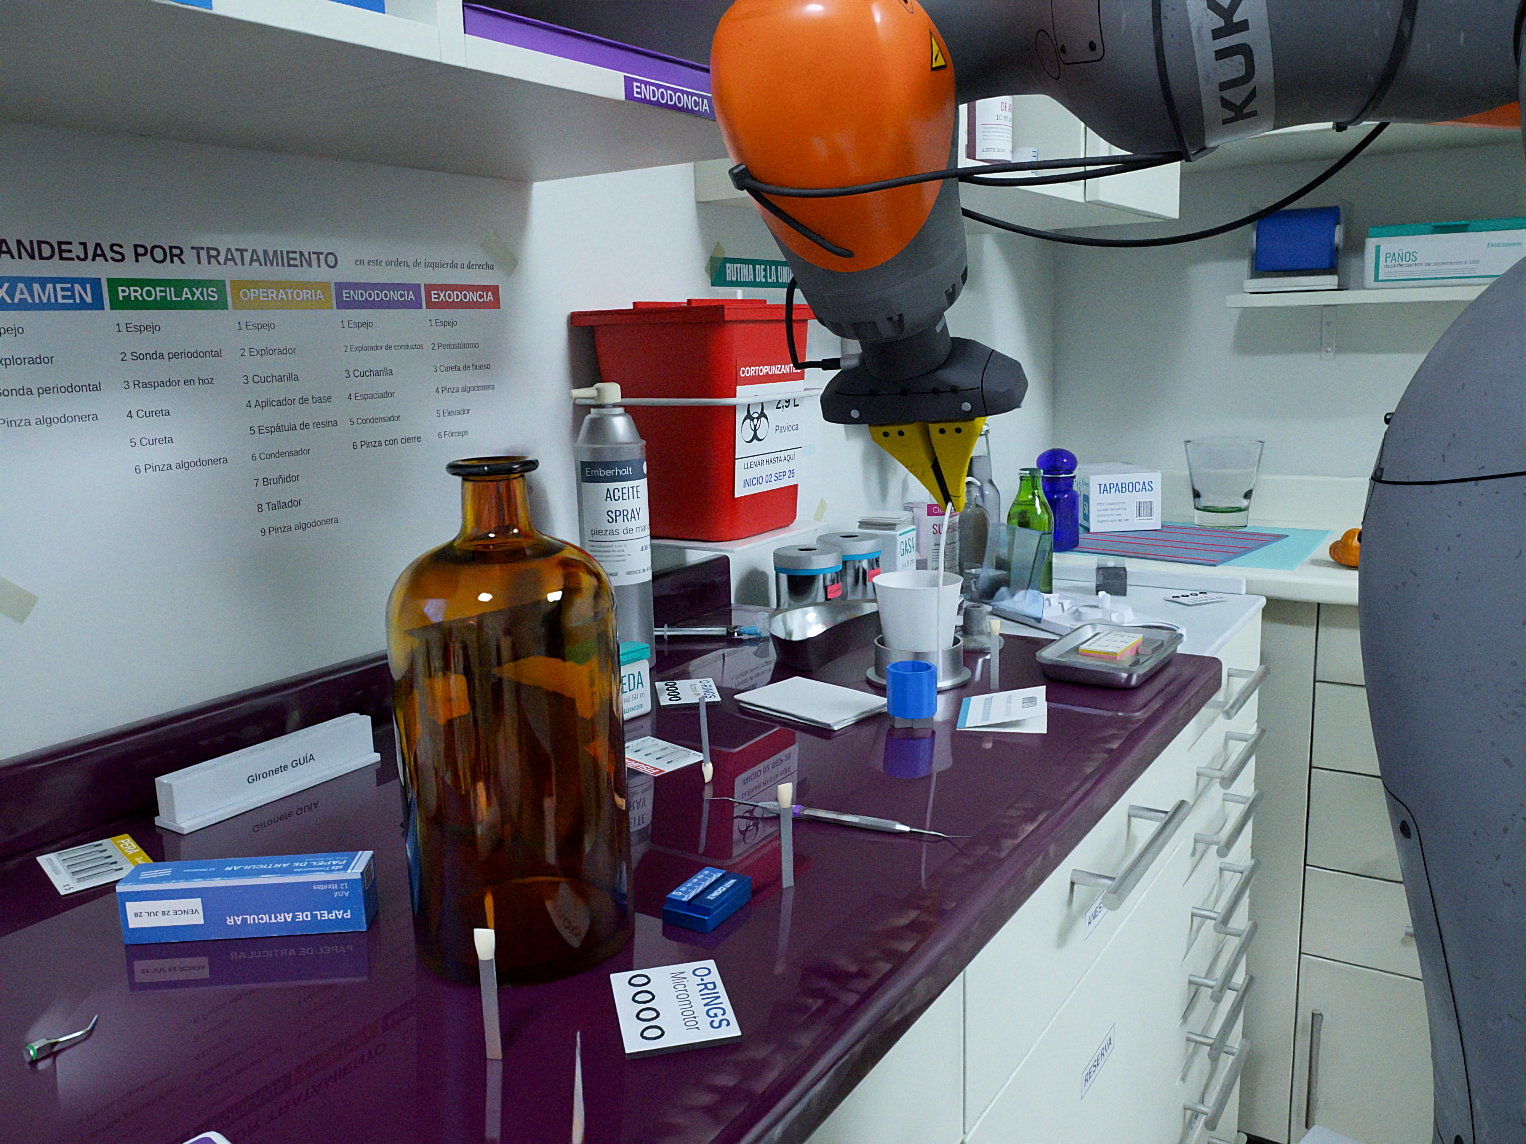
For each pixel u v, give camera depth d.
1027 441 2.007
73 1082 0.457
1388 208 1.770
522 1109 0.434
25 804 0.672
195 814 0.701
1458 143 1.664
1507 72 0.565
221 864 0.576
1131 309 1.995
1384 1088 1.580
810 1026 0.481
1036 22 0.637
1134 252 1.976
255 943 0.561
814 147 0.619
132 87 0.598
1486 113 0.587
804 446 1.411
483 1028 0.486
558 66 0.635
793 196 0.637
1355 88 0.575
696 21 0.887
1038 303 2.005
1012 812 0.687
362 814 0.713
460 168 0.917
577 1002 0.503
